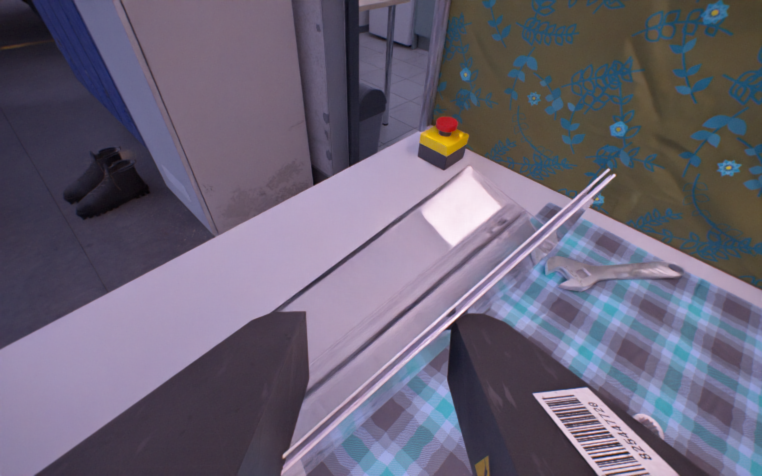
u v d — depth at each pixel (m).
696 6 0.399
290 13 1.165
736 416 0.363
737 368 0.401
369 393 0.088
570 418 0.067
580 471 0.056
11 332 1.151
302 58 1.306
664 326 0.432
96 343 0.386
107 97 1.836
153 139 1.305
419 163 0.676
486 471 0.071
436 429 0.340
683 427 0.353
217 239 0.507
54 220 1.527
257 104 1.250
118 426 0.064
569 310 0.448
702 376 0.393
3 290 1.263
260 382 0.075
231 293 0.442
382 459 0.320
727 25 0.390
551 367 0.082
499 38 0.568
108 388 0.353
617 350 0.410
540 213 0.584
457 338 0.099
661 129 0.478
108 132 2.066
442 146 0.632
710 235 0.499
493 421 0.068
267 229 0.527
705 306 0.463
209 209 1.331
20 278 1.304
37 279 1.304
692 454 0.335
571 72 0.520
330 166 1.551
